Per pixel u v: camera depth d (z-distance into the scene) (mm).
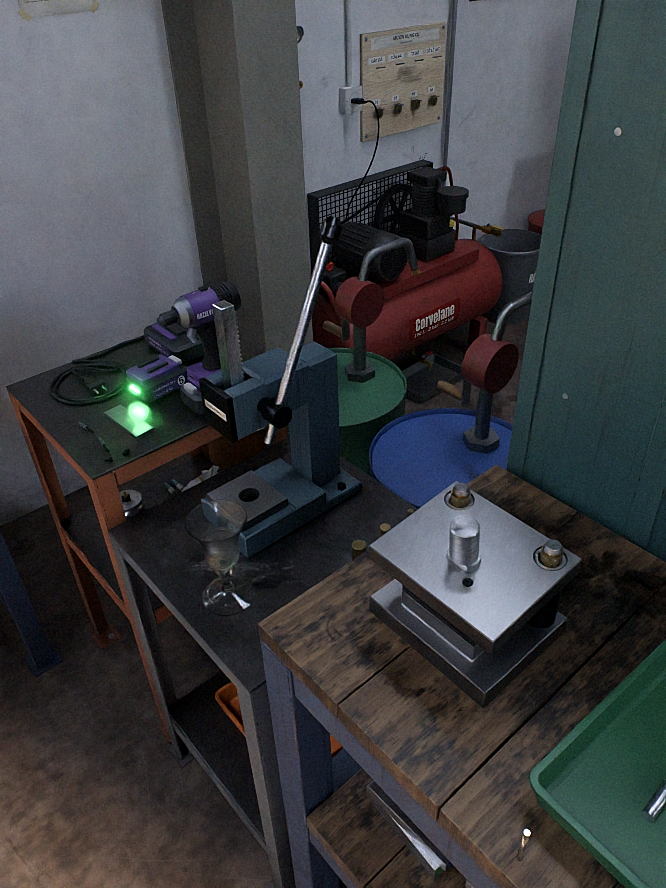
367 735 748
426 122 2866
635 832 658
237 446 2051
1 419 2241
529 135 3367
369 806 1077
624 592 891
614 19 729
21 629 1839
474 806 685
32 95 1895
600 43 750
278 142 2043
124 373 1538
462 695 782
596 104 780
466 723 755
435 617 805
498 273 3042
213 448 2111
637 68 732
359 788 1100
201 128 2242
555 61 3254
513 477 1078
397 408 1707
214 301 1314
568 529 985
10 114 1880
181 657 1964
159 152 2198
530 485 1062
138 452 1319
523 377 1020
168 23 2033
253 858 1541
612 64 749
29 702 1864
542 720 756
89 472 1276
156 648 1528
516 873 637
